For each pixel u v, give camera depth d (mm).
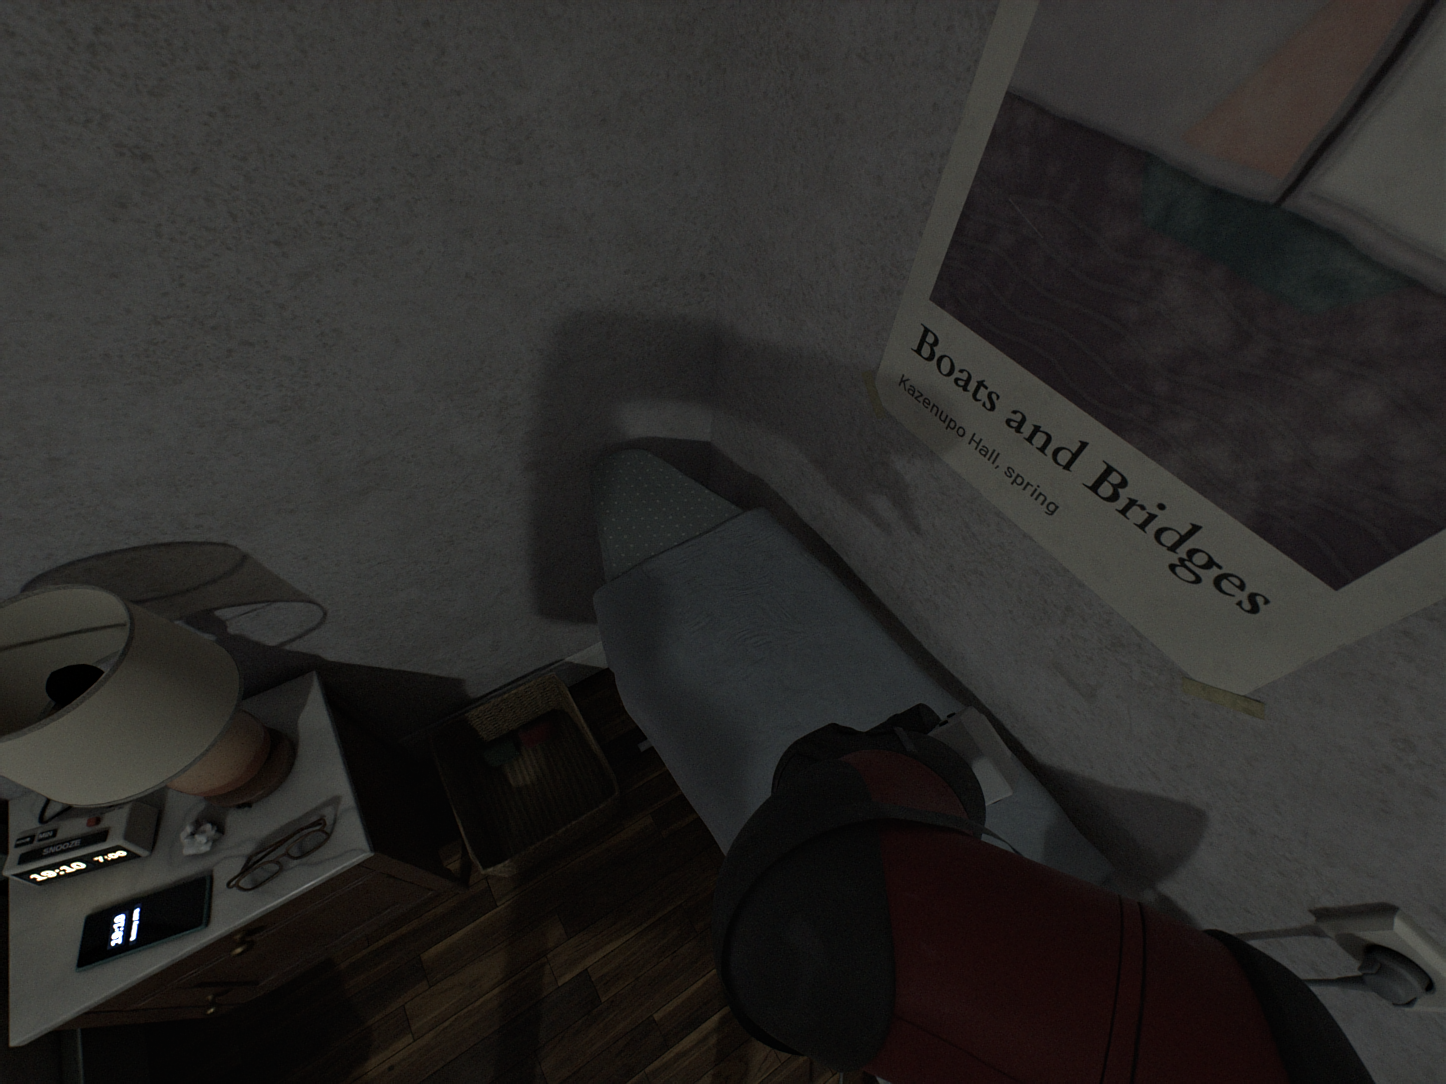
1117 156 452
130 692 676
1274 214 393
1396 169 343
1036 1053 175
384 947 1354
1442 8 307
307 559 959
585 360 967
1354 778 502
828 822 224
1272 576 487
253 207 614
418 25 582
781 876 213
